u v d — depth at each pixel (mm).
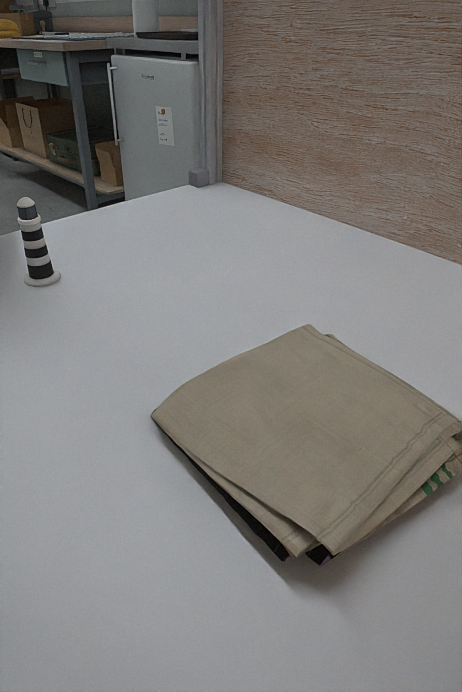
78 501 312
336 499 279
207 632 246
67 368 427
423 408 349
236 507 306
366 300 533
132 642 241
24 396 395
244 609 256
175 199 803
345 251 640
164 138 1937
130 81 1949
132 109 2016
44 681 224
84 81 2100
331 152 690
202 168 865
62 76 2052
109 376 419
